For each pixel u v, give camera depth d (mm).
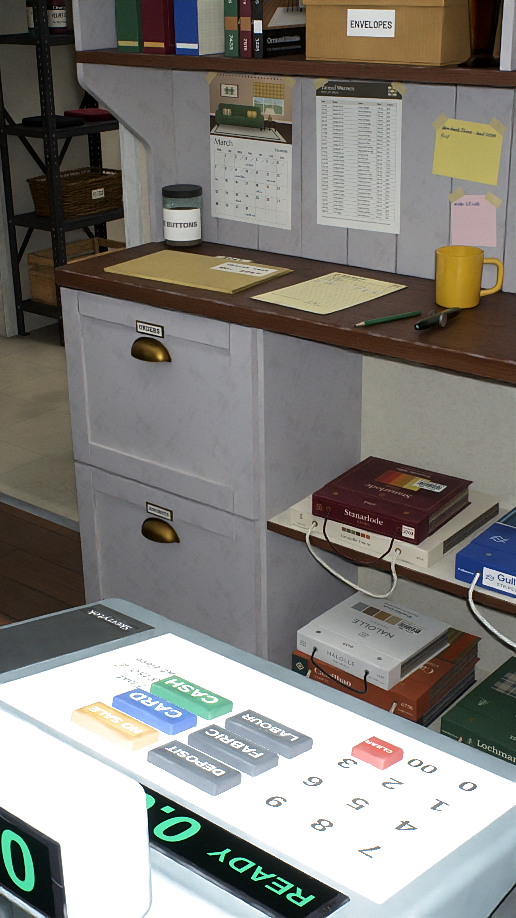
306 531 2162
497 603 1928
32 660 696
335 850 533
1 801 343
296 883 502
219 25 2086
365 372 2348
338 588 2478
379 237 2225
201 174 2453
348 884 508
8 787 341
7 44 4610
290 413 2186
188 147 2452
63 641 731
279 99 2269
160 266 2282
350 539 2109
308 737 630
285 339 2119
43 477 3592
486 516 2171
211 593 2347
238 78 2315
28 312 4996
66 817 327
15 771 344
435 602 2420
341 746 639
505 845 566
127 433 2356
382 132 2149
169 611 2449
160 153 2449
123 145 2591
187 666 717
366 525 2076
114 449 2395
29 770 345
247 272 2229
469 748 662
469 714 2114
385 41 1840
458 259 1959
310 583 2384
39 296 4907
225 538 2271
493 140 2017
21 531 3252
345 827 542
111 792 335
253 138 2338
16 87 4692
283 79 2248
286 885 499
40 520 3315
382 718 685
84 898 332
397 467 2228
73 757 350
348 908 492
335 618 2312
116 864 335
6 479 3582
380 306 2020
